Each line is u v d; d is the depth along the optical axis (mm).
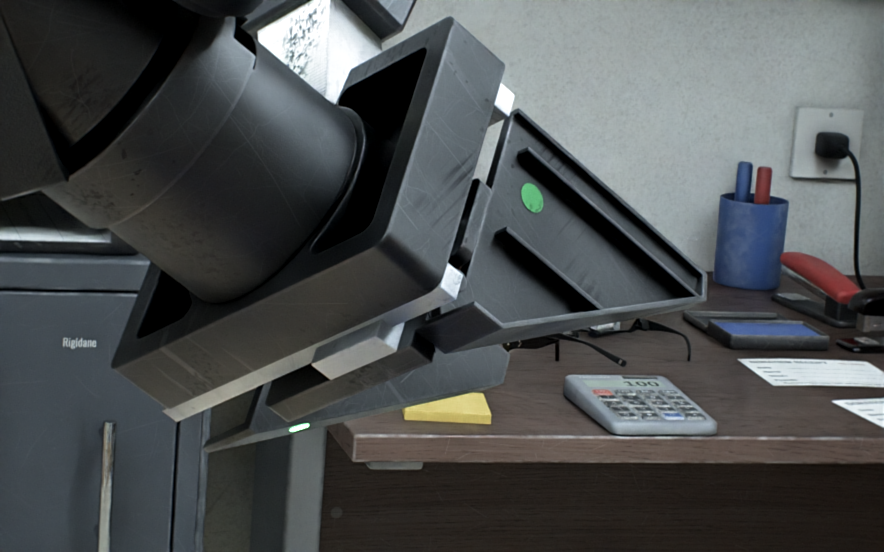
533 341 2399
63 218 2359
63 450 2238
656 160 2986
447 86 589
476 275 596
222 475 2929
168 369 614
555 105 2940
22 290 2204
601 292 627
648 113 2971
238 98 568
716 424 2251
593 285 625
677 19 2956
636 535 2899
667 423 2237
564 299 616
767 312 2767
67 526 2253
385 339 578
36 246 2210
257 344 597
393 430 2186
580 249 626
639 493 2890
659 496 2897
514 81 2921
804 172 3024
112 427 2199
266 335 594
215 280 588
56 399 2227
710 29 2969
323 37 623
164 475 2266
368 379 590
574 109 2947
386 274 565
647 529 2901
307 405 604
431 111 582
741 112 3001
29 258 2195
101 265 2210
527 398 2336
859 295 2646
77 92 554
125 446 2251
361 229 587
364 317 580
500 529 2855
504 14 2902
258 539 2772
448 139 583
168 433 2259
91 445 2243
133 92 567
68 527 2253
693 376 2476
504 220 609
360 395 657
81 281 2209
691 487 2905
